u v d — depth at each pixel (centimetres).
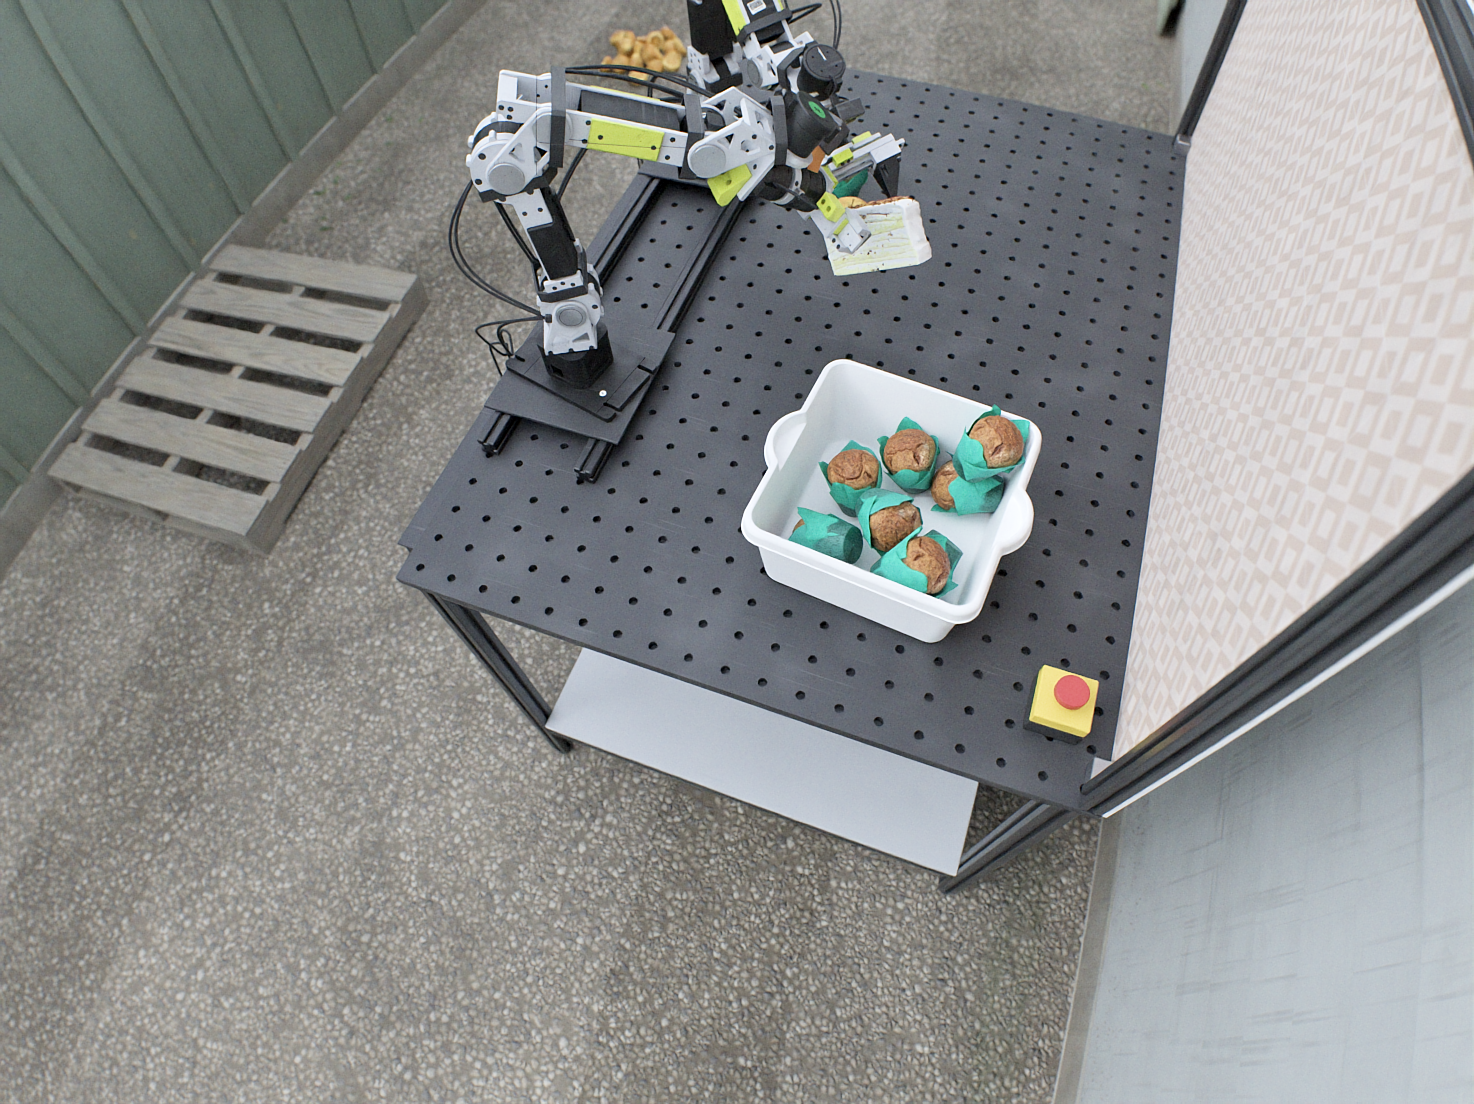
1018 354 131.0
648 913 176.0
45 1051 161.4
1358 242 66.9
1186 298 127.4
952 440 114.1
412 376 252.9
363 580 218.5
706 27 129.3
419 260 278.9
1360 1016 75.9
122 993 168.6
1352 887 86.2
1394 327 57.2
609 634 109.9
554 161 92.4
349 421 243.9
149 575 221.9
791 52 114.3
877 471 110.7
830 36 338.8
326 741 197.0
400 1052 163.3
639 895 177.8
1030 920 172.1
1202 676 78.2
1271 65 106.9
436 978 170.5
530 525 118.7
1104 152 155.9
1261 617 68.5
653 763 168.6
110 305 238.3
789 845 181.8
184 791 191.5
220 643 210.8
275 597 216.9
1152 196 149.2
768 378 130.4
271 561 222.4
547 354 119.2
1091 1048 145.0
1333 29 83.0
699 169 95.9
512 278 272.3
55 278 217.7
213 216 266.1
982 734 101.5
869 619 109.6
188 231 258.3
